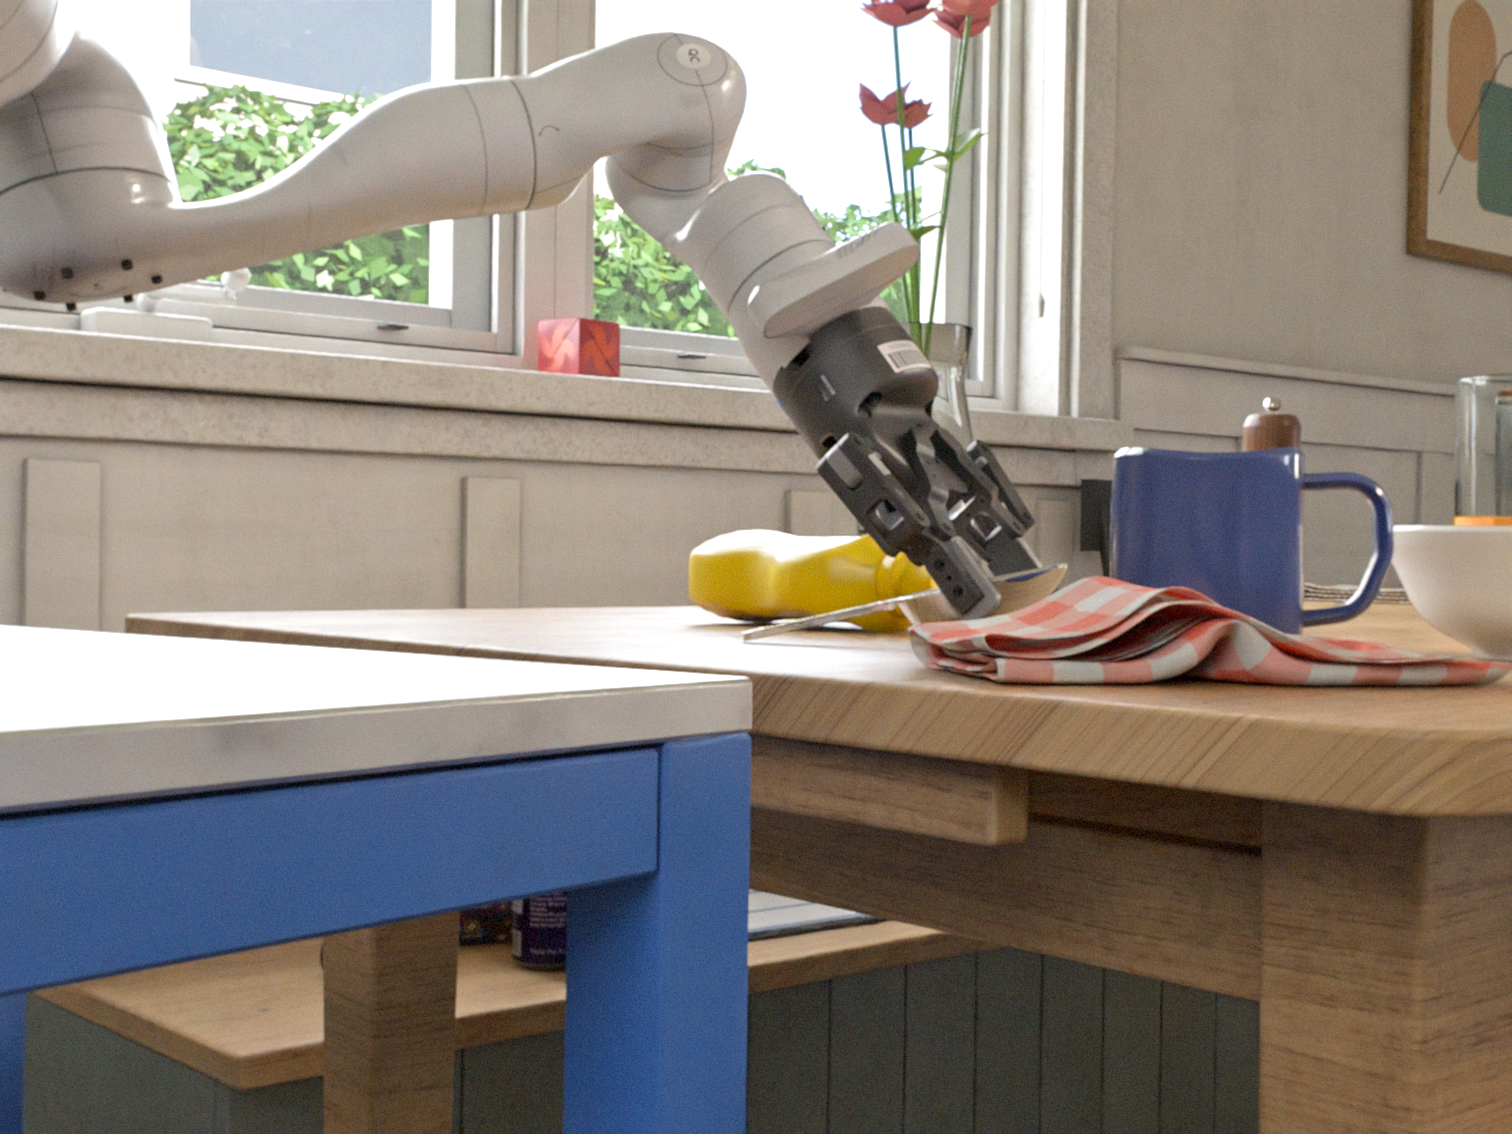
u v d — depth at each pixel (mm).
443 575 1892
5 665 569
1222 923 745
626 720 520
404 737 459
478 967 1549
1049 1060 1862
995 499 994
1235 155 2732
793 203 1018
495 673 564
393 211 985
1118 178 2563
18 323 1691
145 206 915
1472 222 3117
